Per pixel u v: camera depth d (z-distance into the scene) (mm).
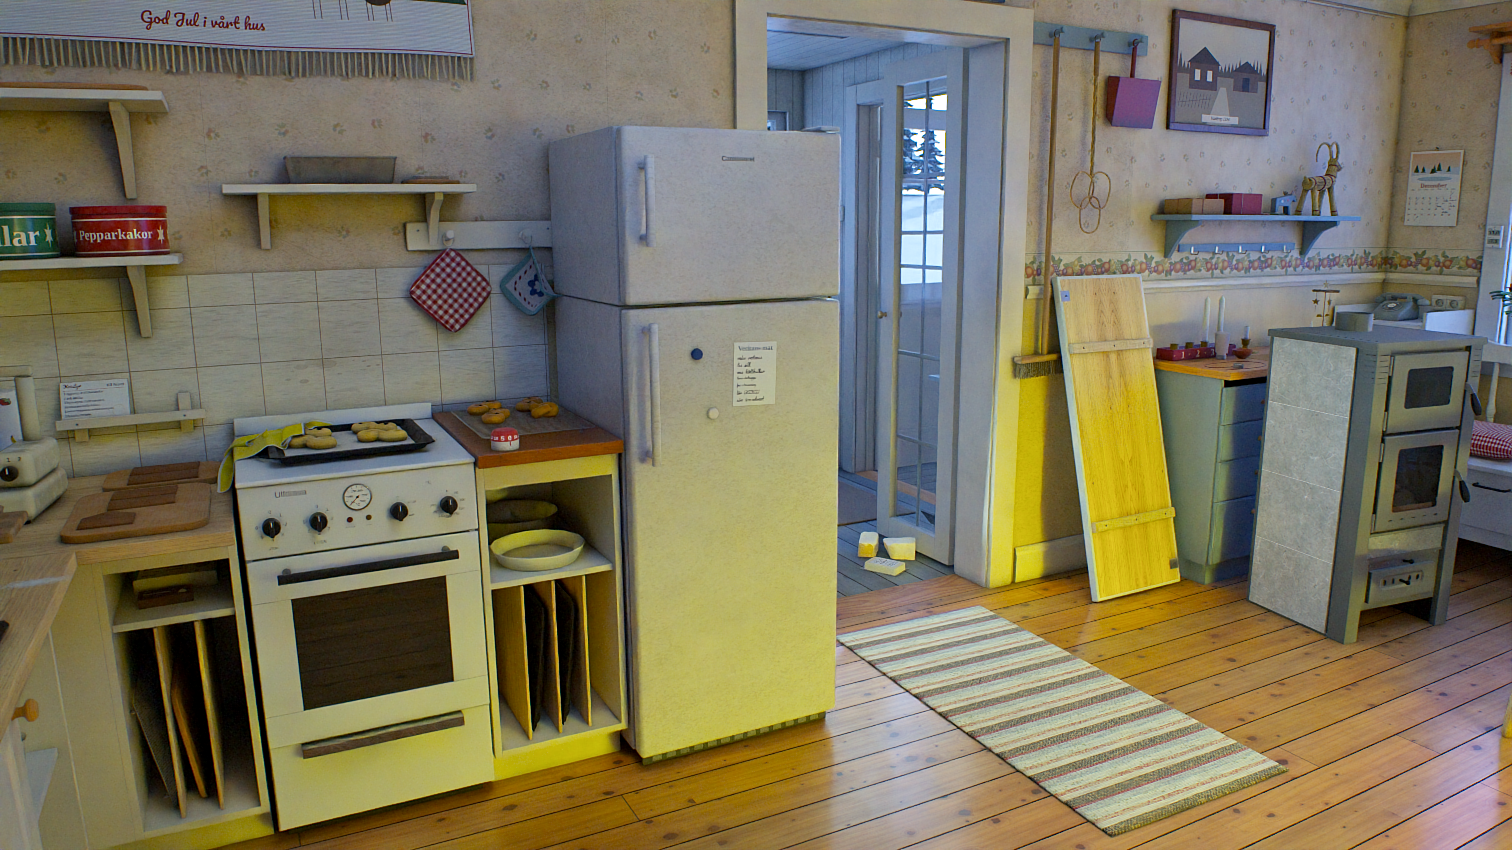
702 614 2588
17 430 2261
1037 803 2434
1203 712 2871
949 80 3802
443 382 2808
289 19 2472
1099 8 3672
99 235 2192
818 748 2709
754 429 2566
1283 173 4300
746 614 2650
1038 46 3571
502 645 2699
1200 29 3912
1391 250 4724
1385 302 4607
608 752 2690
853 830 2336
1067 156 3718
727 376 2505
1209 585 3878
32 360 2345
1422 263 4599
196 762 2205
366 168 2501
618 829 2346
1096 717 2843
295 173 2430
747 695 2695
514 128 2786
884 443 4433
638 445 2426
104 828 2079
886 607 3702
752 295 2499
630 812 2415
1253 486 3859
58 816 1903
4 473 1997
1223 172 4123
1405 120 4598
